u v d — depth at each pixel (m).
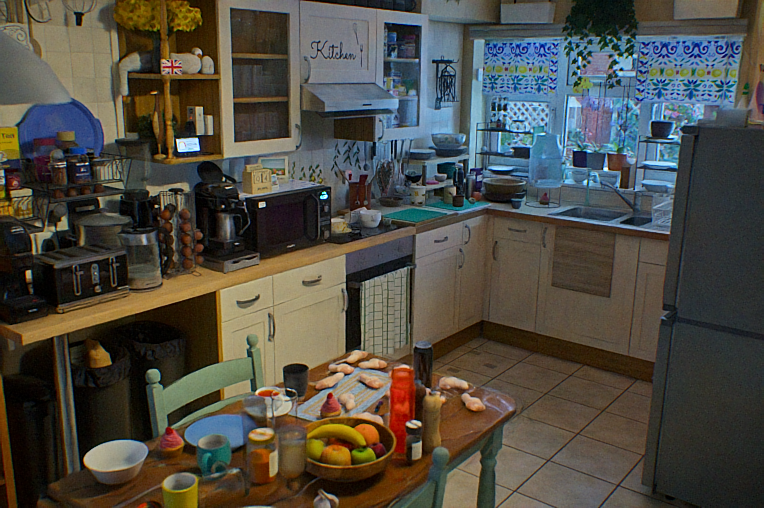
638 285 4.185
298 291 3.406
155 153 3.233
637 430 3.728
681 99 4.413
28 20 2.778
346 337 3.779
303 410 2.230
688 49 4.342
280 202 3.355
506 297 4.745
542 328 4.618
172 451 1.948
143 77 3.077
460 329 4.671
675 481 3.063
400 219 4.176
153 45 3.108
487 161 5.549
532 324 4.657
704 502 3.003
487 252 4.764
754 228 2.696
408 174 4.568
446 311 4.507
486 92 5.247
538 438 3.633
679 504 3.095
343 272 3.644
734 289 2.778
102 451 1.892
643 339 4.231
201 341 3.138
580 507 3.064
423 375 2.367
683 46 4.359
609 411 3.932
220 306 3.046
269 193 3.372
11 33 2.731
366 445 1.939
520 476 3.291
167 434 1.955
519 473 3.315
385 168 4.387
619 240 4.204
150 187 3.397
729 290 2.790
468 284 4.668
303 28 3.570
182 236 3.005
